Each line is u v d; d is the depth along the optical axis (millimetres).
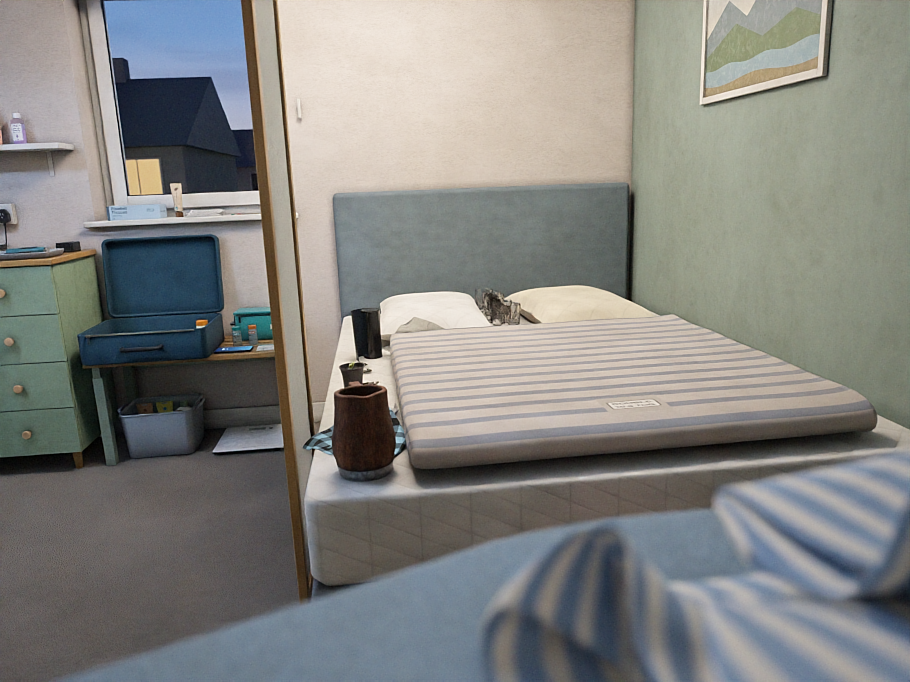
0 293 2560
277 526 2277
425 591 349
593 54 3053
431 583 356
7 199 2918
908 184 1535
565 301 2598
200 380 3189
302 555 1577
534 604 281
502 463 1415
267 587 1928
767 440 1481
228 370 3193
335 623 326
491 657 284
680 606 273
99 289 3038
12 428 2708
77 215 2964
